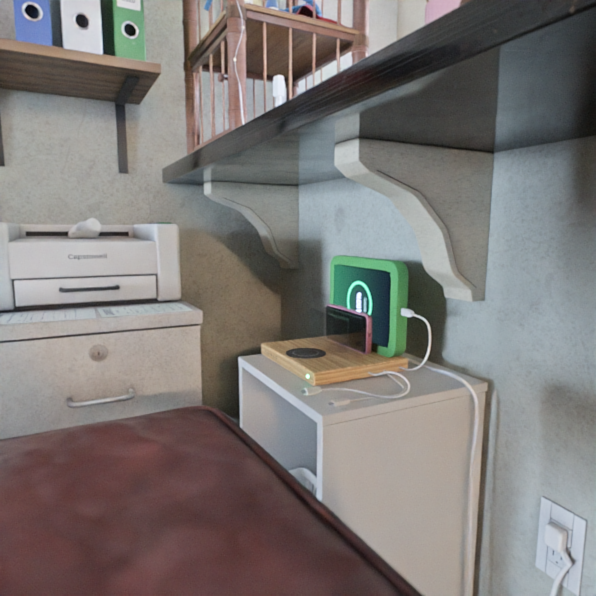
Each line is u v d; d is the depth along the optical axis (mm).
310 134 626
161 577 210
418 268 941
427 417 732
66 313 870
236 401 1516
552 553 707
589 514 660
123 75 1021
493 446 802
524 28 300
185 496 275
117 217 1280
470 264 770
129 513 259
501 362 776
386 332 830
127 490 282
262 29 1026
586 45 318
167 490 282
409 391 740
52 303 902
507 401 771
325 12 1480
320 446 651
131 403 877
